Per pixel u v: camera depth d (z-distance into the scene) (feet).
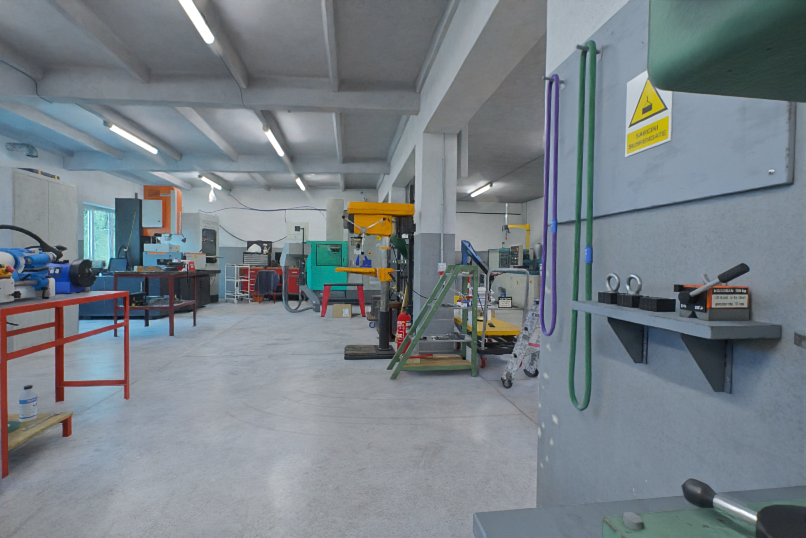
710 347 2.550
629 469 3.445
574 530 1.580
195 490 5.461
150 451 6.543
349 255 27.982
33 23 10.016
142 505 5.115
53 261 7.535
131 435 7.121
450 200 13.600
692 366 2.827
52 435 7.079
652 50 1.032
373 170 23.686
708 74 0.957
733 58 0.881
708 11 0.871
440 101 10.812
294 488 5.541
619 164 3.536
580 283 4.200
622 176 3.496
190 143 20.291
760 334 2.226
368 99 13.591
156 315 20.797
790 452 2.198
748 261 2.439
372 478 5.823
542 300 4.633
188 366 11.711
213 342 15.106
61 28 10.249
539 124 15.107
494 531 1.568
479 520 1.633
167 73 12.626
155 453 6.478
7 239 12.248
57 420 6.771
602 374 3.822
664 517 1.119
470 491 5.527
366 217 13.090
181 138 19.452
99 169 21.635
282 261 24.236
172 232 24.087
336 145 21.063
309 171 23.149
